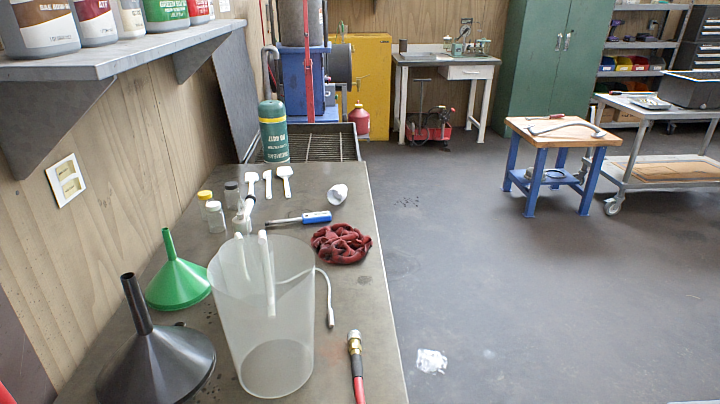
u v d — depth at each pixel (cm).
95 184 91.1
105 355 79.4
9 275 66.9
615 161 335.9
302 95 265.3
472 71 422.0
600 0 409.0
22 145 66.0
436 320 211.9
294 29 246.7
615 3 422.1
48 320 75.5
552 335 202.2
